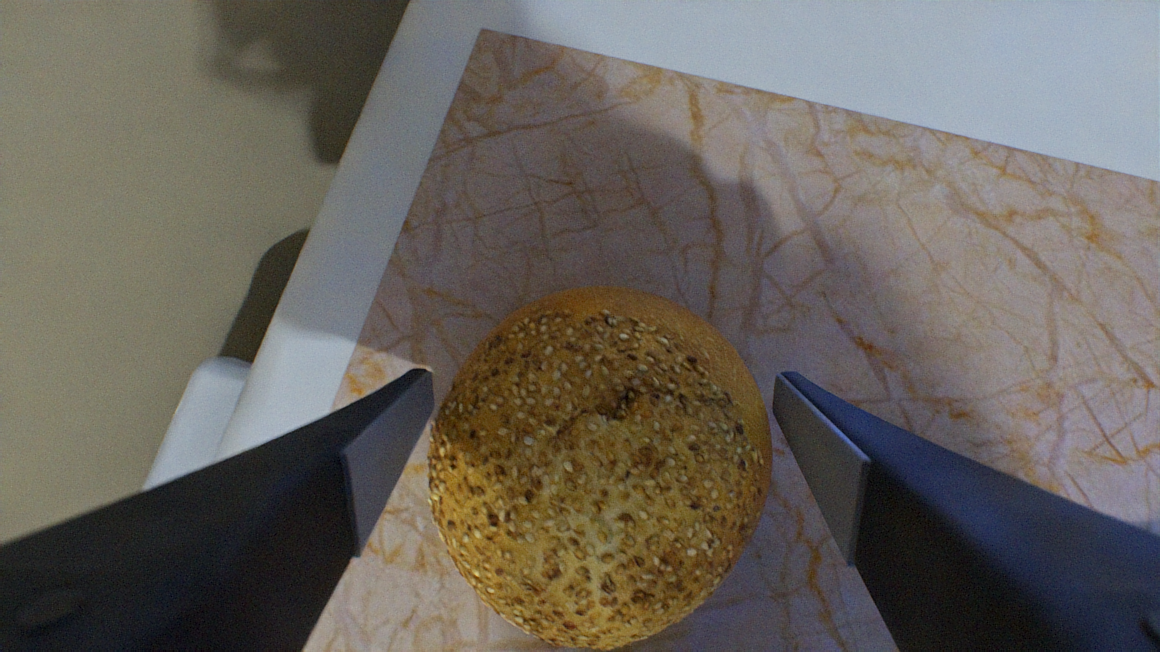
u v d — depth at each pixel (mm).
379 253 163
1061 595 55
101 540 63
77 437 206
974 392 145
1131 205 154
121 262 205
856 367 148
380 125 173
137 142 198
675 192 162
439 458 123
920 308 151
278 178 270
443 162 168
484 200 164
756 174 162
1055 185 157
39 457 194
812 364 149
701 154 164
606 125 168
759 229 158
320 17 268
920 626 73
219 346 263
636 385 115
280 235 282
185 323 240
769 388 148
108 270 201
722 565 117
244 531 67
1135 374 144
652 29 176
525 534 109
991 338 148
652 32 176
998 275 152
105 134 187
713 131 166
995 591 59
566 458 111
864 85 168
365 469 96
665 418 113
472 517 115
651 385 115
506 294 157
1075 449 141
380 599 141
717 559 115
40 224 175
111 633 51
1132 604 53
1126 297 149
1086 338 147
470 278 159
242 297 269
